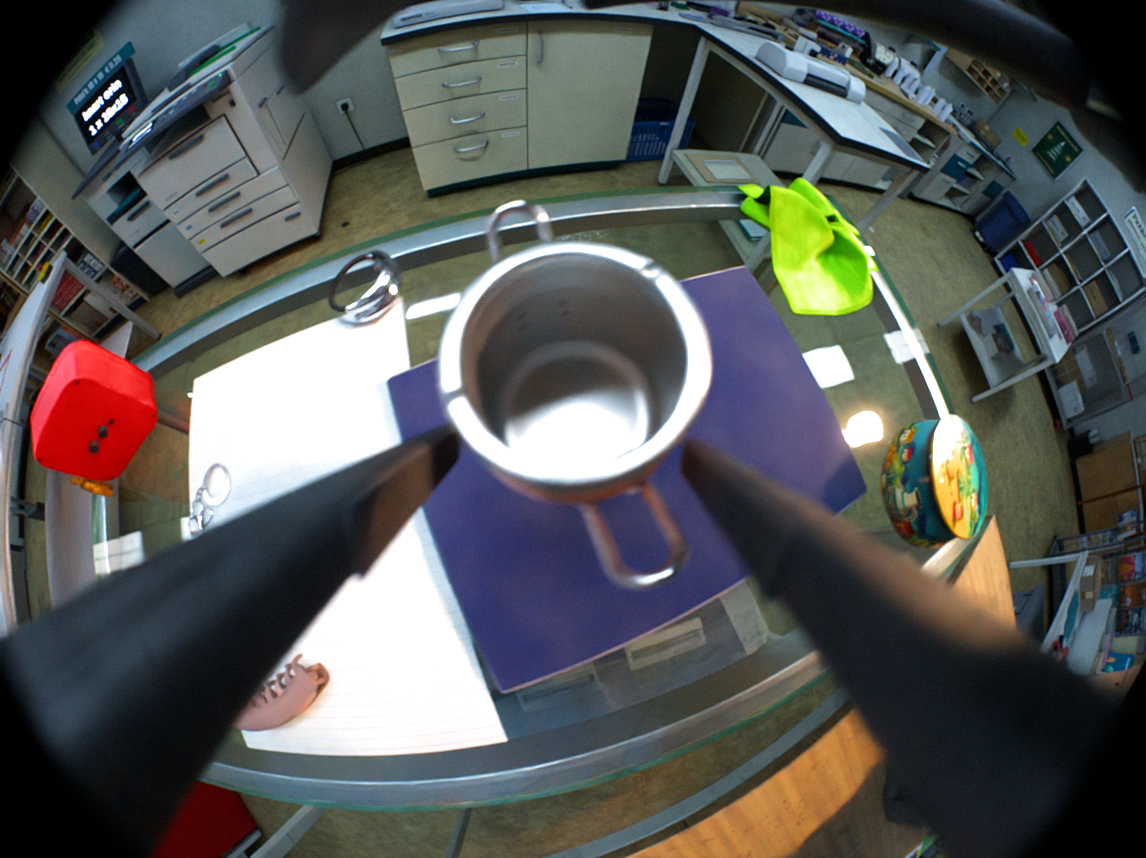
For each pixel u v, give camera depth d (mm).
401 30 702
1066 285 1320
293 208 1150
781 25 1106
